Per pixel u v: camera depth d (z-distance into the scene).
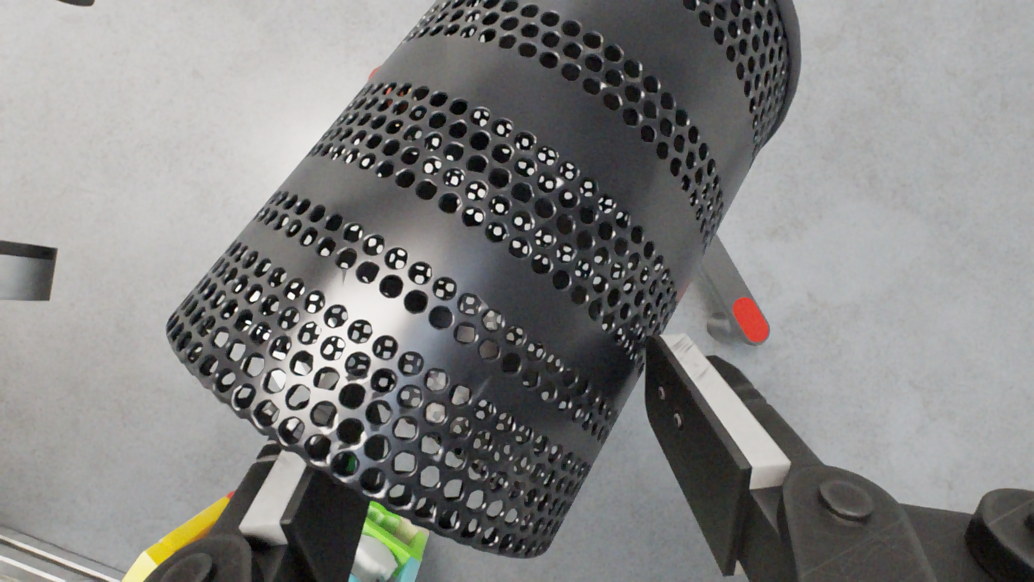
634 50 0.084
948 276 0.424
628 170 0.082
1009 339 0.424
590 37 0.135
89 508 0.402
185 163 0.411
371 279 0.154
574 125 0.079
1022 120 0.429
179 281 0.408
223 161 0.412
